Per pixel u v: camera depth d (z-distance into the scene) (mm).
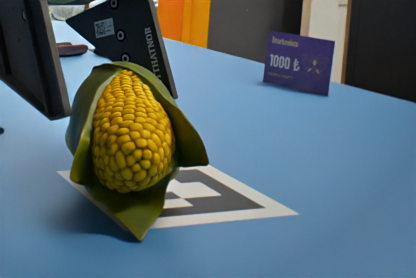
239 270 302
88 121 353
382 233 358
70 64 827
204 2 2454
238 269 303
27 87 409
